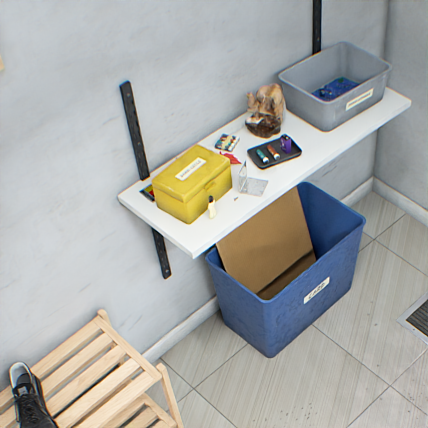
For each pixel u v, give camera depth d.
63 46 1.321
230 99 1.813
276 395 2.260
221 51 1.666
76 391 1.833
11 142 1.387
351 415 2.216
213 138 1.838
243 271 2.244
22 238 1.587
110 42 1.403
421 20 1.976
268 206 2.201
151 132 1.681
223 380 2.294
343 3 1.870
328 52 1.872
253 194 1.714
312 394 2.258
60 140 1.485
